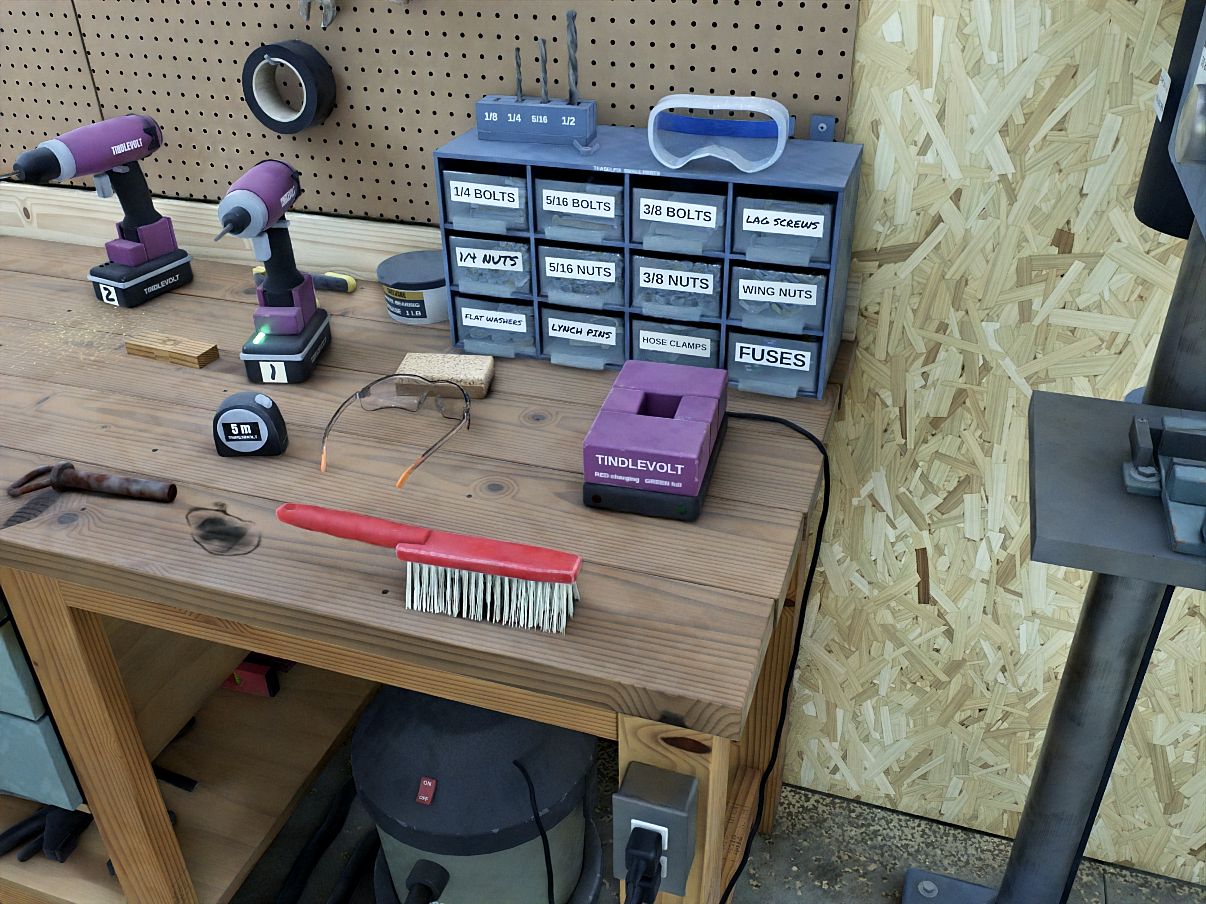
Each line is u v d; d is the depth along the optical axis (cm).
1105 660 121.2
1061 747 130.3
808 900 168.8
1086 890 169.5
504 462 114.0
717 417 110.0
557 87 134.4
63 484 109.4
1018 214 126.3
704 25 124.7
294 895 168.0
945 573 154.9
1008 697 162.4
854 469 151.0
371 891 171.4
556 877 152.5
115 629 132.7
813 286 118.1
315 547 101.4
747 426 119.7
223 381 131.2
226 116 152.6
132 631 135.8
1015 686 161.0
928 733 171.2
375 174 149.4
